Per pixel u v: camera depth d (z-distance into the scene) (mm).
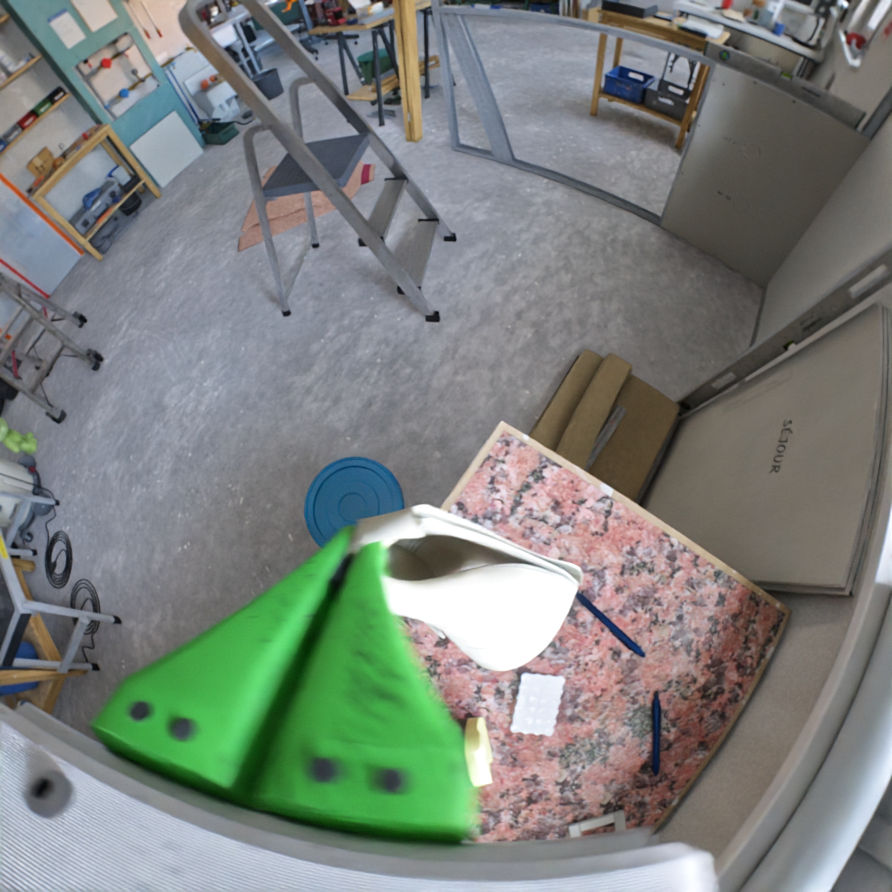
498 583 210
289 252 1779
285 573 1303
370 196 1849
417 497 1340
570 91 2145
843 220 736
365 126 1070
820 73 1331
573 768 418
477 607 184
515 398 1410
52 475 1582
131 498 1464
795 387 674
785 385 720
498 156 1815
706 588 473
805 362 666
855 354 494
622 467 1209
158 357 1691
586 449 1187
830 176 807
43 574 1401
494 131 1663
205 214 2052
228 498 1410
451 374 1463
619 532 514
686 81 2231
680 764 395
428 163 1903
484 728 423
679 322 1443
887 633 237
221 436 1495
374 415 1445
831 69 1120
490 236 1662
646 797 385
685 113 1583
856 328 510
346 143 1066
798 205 996
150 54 1530
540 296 1533
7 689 859
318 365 1538
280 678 62
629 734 424
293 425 1470
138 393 1640
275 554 1327
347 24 1398
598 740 428
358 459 1085
